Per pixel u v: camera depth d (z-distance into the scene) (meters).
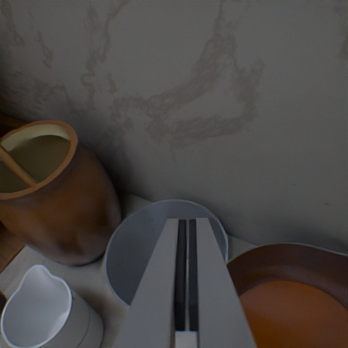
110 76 0.331
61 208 0.367
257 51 0.224
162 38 0.260
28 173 0.457
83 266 0.465
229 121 0.288
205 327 0.058
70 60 0.347
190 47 0.252
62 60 0.355
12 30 0.363
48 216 0.365
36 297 0.380
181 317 0.069
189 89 0.285
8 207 0.360
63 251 0.409
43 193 0.352
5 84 0.536
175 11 0.235
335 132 0.238
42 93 0.435
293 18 0.196
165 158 0.390
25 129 0.412
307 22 0.193
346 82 0.207
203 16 0.226
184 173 0.392
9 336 0.337
